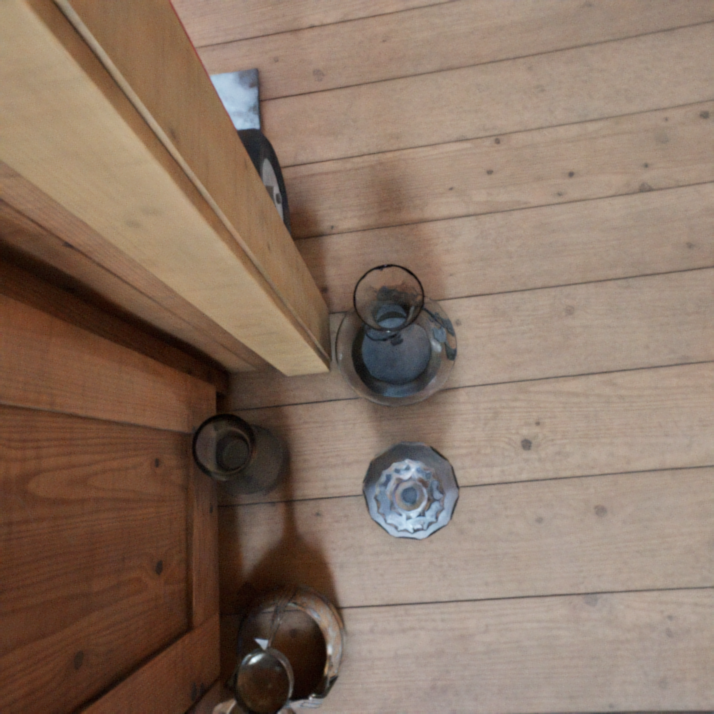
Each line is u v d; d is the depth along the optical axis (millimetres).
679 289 712
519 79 829
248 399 752
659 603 623
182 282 379
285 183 836
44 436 346
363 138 838
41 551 332
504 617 640
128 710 395
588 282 734
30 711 311
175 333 550
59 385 355
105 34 198
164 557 489
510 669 625
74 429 378
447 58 856
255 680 548
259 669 550
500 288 746
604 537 647
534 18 853
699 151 759
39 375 337
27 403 324
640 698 602
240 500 717
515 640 632
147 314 484
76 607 359
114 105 205
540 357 714
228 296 415
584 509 658
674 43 808
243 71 898
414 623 651
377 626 656
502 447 690
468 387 717
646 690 603
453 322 742
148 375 483
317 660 655
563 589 639
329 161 836
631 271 728
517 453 686
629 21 828
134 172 244
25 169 236
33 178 243
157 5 251
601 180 768
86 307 434
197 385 596
